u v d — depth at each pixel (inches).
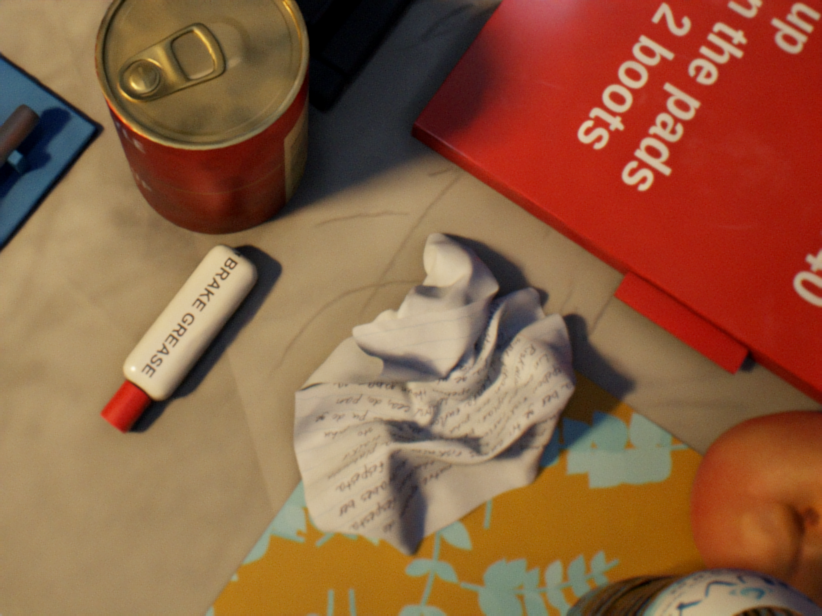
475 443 19.29
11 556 19.54
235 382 20.65
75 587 19.32
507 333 20.70
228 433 20.30
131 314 21.18
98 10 23.66
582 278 21.22
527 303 20.77
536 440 19.29
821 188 21.16
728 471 17.66
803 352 19.97
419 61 23.04
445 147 21.82
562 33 22.55
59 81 23.06
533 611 18.95
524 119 21.86
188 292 20.66
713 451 18.30
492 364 20.39
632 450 19.95
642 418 20.16
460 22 23.35
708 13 22.64
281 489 19.90
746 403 20.23
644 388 20.40
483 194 21.92
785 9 22.63
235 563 19.43
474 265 20.42
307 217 21.83
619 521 19.48
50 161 22.19
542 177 21.40
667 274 20.61
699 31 22.49
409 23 23.37
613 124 21.78
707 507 17.72
